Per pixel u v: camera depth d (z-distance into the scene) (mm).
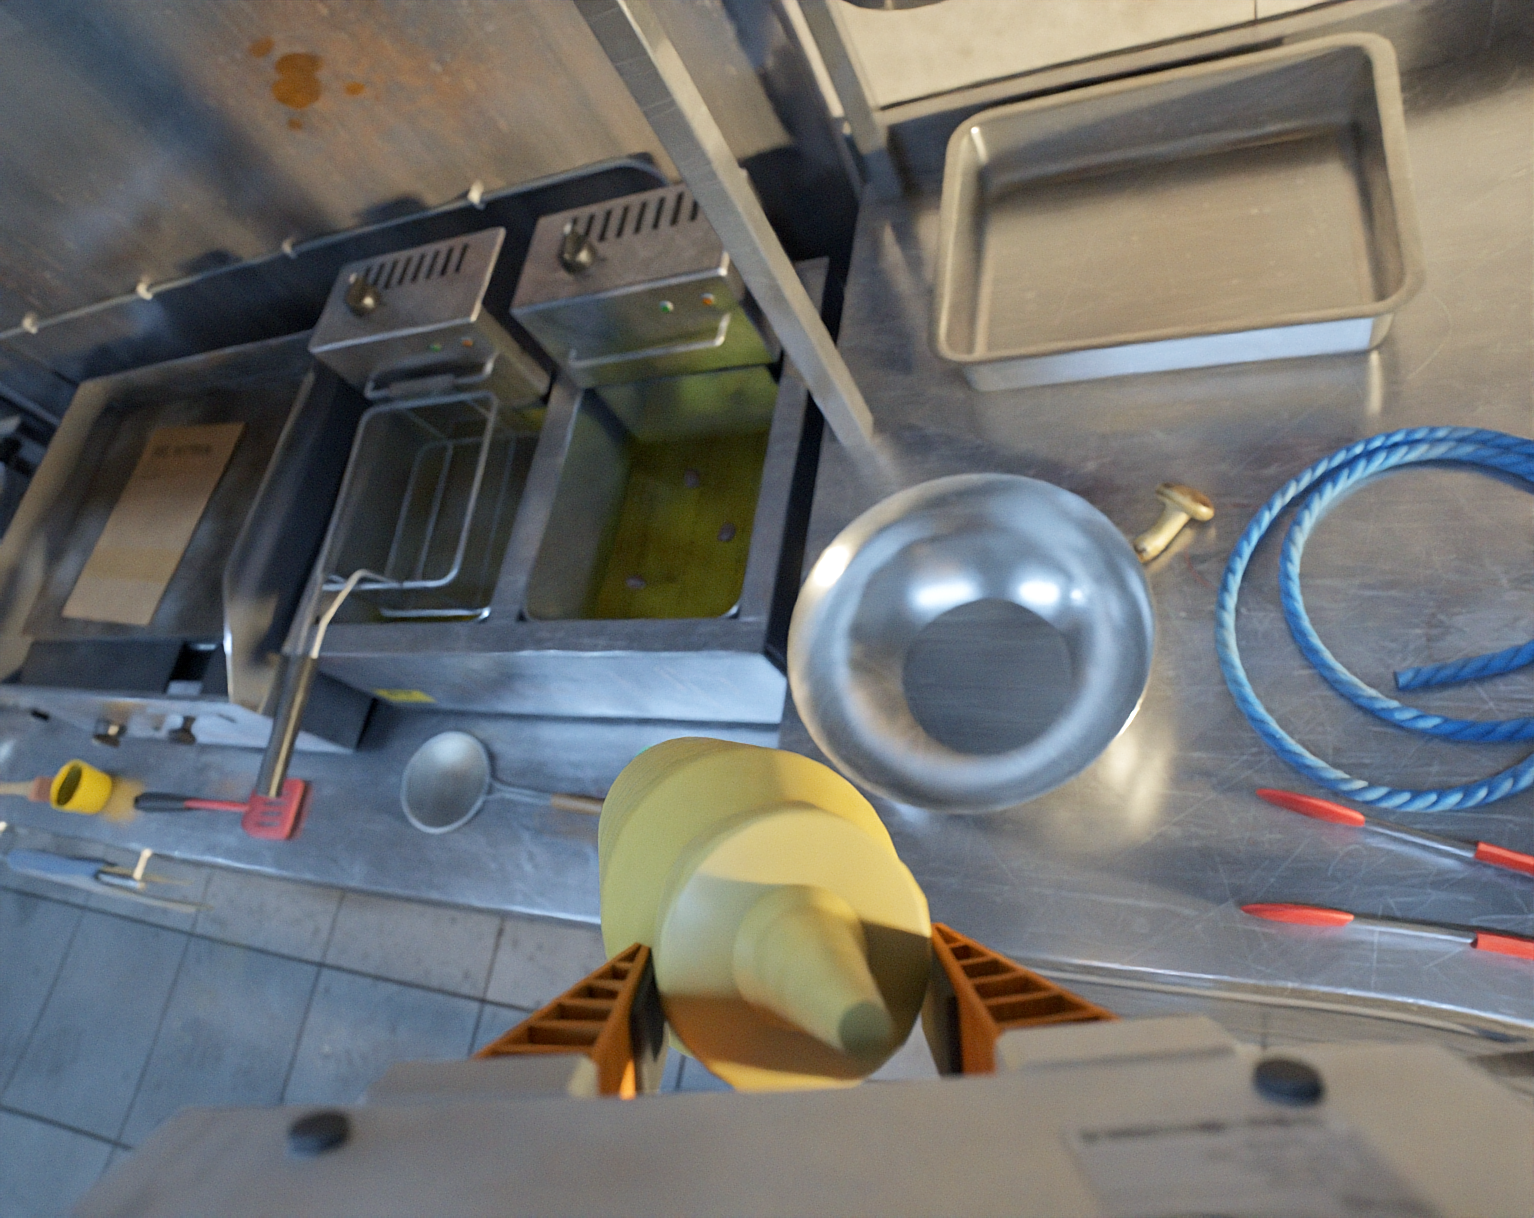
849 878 159
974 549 706
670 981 154
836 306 1013
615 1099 102
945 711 685
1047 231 835
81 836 1428
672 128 561
